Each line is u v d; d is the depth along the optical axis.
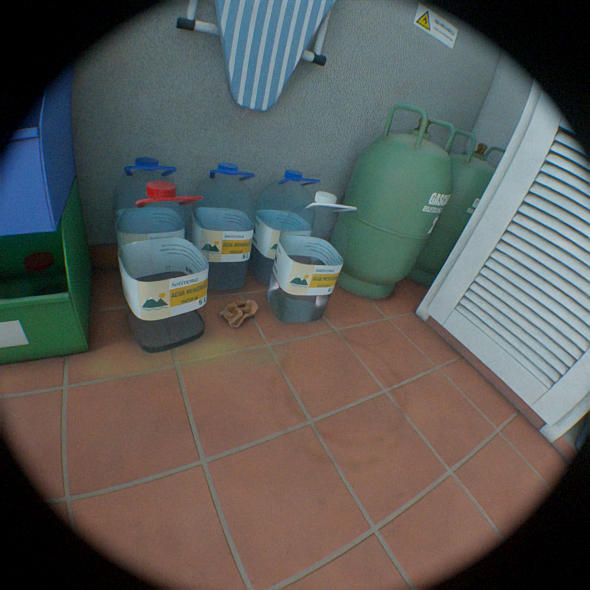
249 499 0.407
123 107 0.559
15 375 0.452
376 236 0.804
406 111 0.896
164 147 0.653
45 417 0.416
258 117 0.710
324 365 0.665
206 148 0.701
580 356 0.531
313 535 0.383
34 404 0.426
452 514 0.439
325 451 0.497
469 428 0.602
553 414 0.581
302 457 0.479
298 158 0.836
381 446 0.527
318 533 0.386
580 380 0.527
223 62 0.593
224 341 0.655
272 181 0.844
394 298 0.992
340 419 0.558
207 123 0.664
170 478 0.403
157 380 0.534
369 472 0.481
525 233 0.615
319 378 0.631
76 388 0.474
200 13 0.505
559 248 0.559
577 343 0.535
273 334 0.710
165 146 0.653
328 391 0.607
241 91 0.579
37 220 0.362
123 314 0.647
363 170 0.774
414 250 0.836
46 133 0.325
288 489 0.431
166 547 0.328
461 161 0.903
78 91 0.494
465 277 0.757
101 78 0.502
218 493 0.403
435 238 1.006
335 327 0.789
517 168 0.601
